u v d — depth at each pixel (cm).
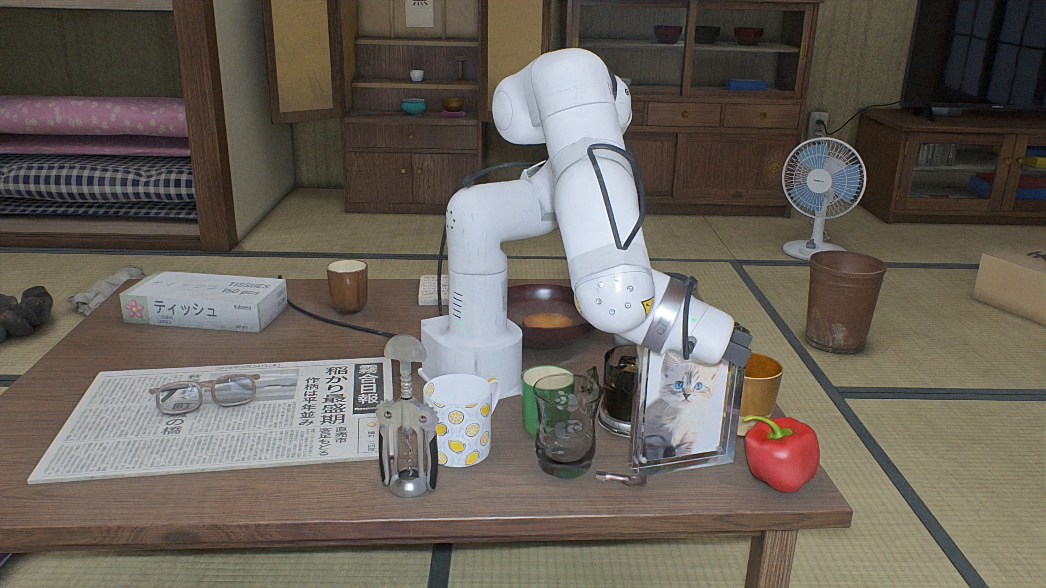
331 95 302.3
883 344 217.0
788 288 254.5
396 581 129.0
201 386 108.7
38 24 334.5
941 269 274.5
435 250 281.3
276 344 130.1
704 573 132.4
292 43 287.9
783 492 95.8
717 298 245.3
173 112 278.2
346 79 312.2
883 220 327.1
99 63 340.0
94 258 266.0
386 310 144.0
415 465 99.3
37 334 211.1
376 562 133.1
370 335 134.1
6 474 95.7
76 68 340.6
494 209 108.1
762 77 344.2
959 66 320.9
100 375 117.7
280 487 94.5
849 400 187.8
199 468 96.7
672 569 133.1
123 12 333.3
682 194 325.4
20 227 284.9
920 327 228.2
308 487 94.6
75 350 126.5
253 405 110.7
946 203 321.4
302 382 117.1
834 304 206.3
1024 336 224.0
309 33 290.6
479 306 111.6
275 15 281.6
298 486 94.7
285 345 129.8
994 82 322.2
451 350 112.4
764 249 290.4
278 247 280.6
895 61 343.8
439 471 98.2
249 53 292.0
